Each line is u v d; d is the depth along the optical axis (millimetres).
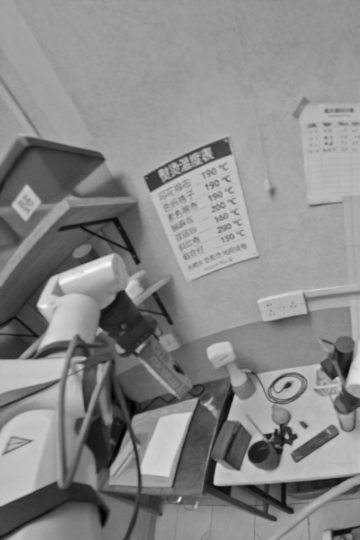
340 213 430
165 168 166
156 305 507
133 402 873
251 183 294
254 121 151
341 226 467
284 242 482
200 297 557
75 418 82
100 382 96
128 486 589
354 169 310
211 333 697
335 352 329
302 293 621
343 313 743
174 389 446
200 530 1216
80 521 54
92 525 64
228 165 226
